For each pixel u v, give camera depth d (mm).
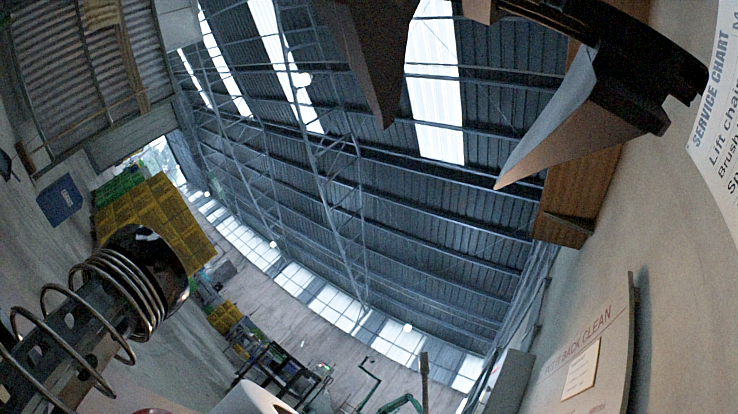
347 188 7652
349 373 6606
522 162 101
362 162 7036
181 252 2668
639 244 523
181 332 2742
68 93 1233
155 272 69
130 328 52
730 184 212
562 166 1033
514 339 2411
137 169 3133
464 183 5498
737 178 197
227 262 9166
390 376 6458
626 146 811
